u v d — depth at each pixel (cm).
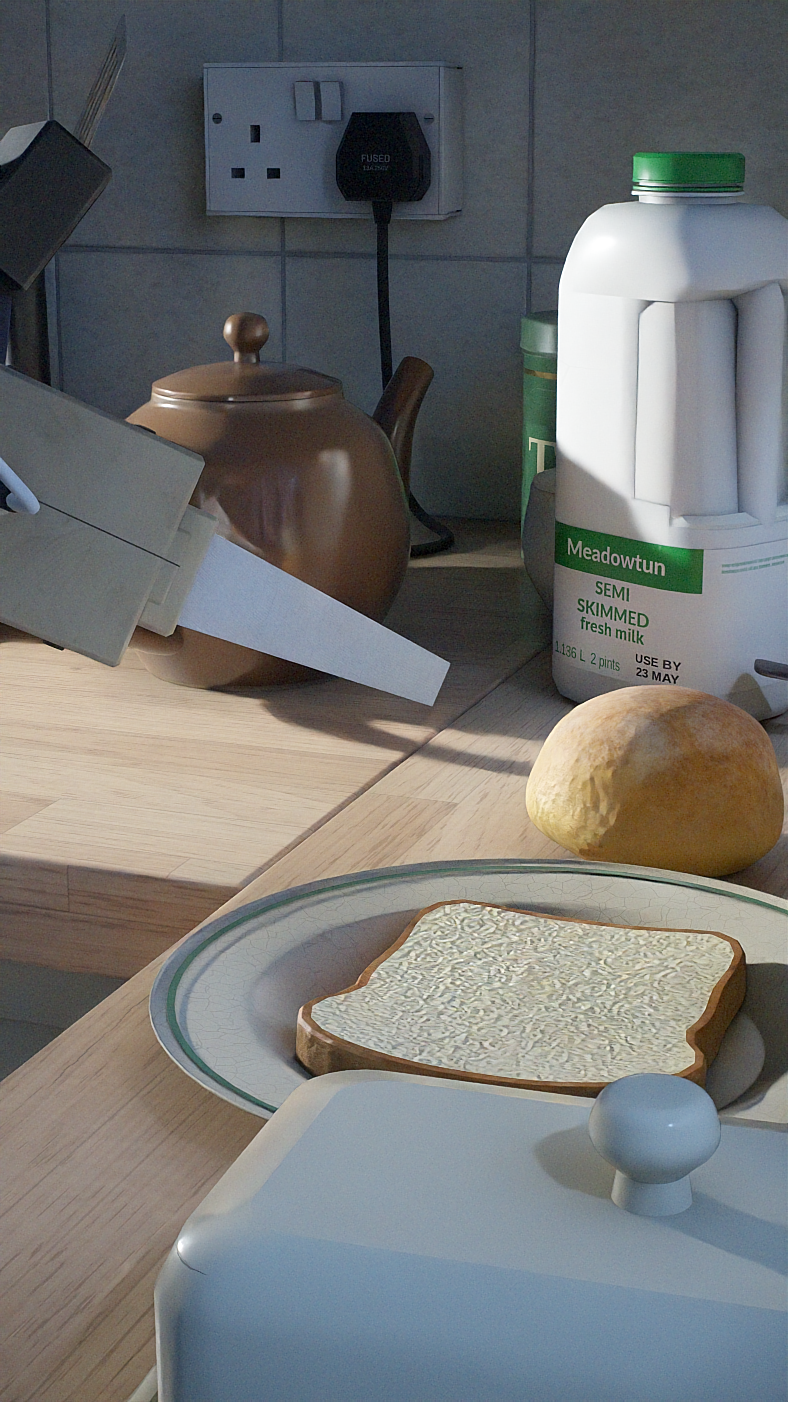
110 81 118.1
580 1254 35.0
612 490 86.2
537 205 123.7
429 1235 35.6
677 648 85.3
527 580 113.9
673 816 68.2
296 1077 52.6
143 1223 49.0
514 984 57.3
